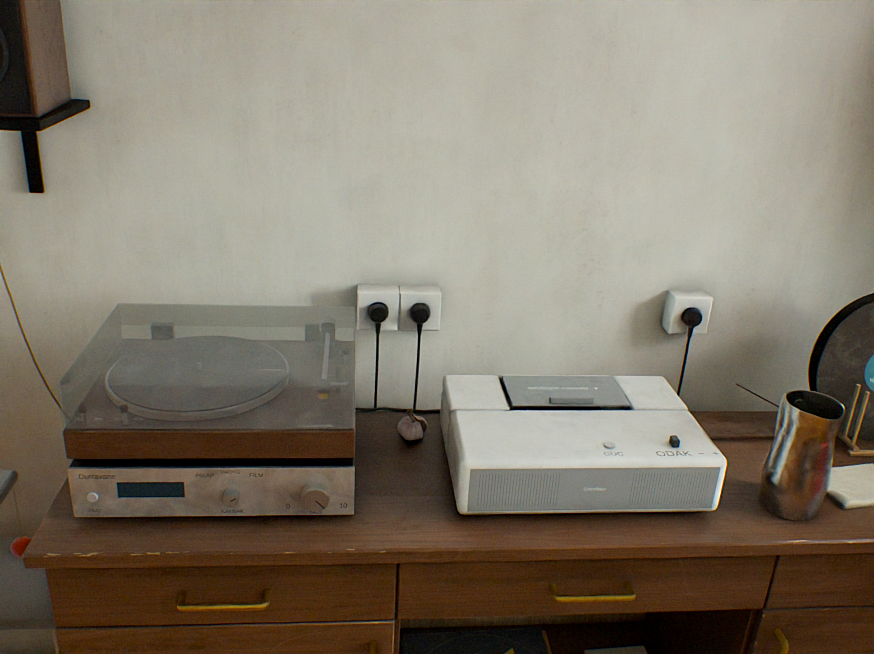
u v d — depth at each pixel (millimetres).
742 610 1433
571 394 1476
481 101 1492
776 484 1345
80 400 1648
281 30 1412
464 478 1270
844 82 1542
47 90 1259
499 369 1712
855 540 1314
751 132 1564
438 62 1458
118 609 1248
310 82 1451
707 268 1667
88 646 1271
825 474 1322
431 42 1444
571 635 1851
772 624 1392
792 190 1618
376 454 1477
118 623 1259
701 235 1637
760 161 1588
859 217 1655
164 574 1231
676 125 1544
